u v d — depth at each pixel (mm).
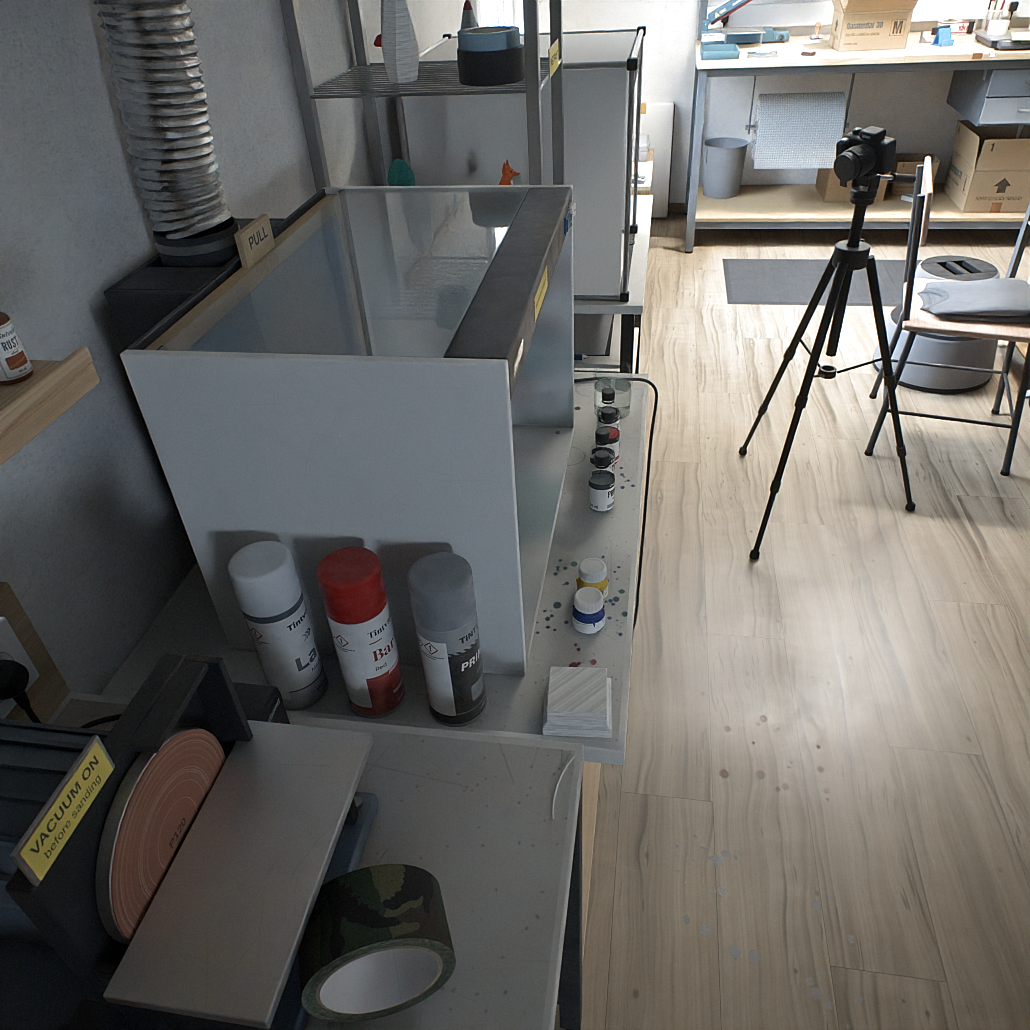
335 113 1544
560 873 686
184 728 604
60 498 876
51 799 484
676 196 4802
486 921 656
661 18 4275
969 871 1545
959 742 1776
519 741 796
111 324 943
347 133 1608
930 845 1590
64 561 888
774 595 2176
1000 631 2031
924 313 2468
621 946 1467
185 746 598
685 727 1846
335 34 1523
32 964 630
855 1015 1358
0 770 573
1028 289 2453
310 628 886
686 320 3611
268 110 1284
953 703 1861
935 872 1547
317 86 1432
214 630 1030
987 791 1678
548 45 1897
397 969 617
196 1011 503
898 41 3688
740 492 2557
